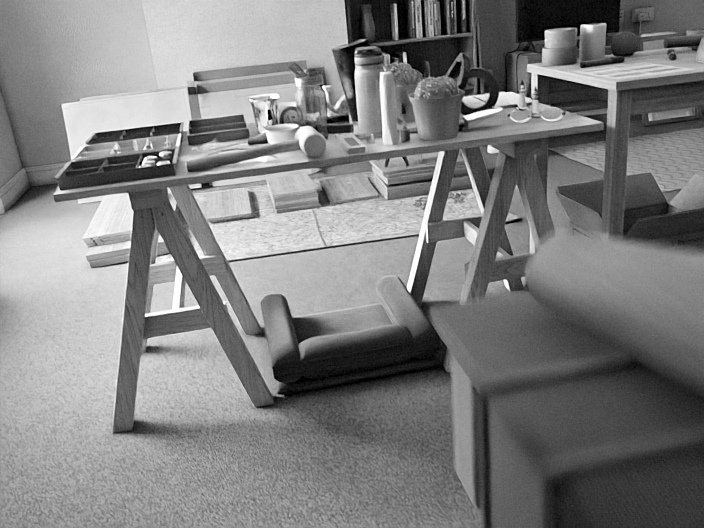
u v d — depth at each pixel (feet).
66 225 11.398
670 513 0.631
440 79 5.143
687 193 7.183
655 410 0.741
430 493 4.685
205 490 4.915
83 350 7.121
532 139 5.308
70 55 13.576
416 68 14.917
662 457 0.675
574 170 11.823
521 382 0.803
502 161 5.530
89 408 6.068
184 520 4.648
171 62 12.806
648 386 0.784
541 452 0.691
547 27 14.572
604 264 0.832
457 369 1.084
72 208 12.362
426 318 6.191
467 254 8.666
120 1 13.411
